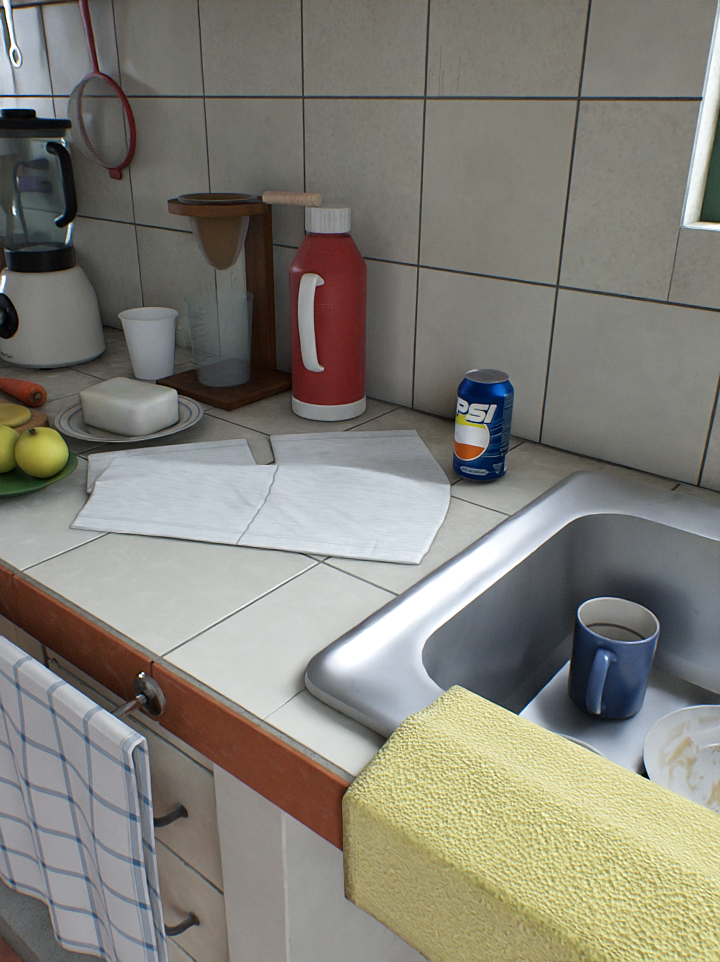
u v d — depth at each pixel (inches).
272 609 27.15
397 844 18.99
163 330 48.40
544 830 18.33
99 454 38.61
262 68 44.08
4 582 29.54
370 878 20.29
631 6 31.72
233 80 45.65
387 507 33.81
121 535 31.70
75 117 51.39
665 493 34.63
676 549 32.76
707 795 27.85
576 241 36.16
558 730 30.96
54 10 53.33
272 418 43.71
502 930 17.61
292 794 21.80
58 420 40.97
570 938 16.47
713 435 35.12
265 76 44.13
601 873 17.39
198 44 46.43
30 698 25.91
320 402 42.85
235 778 24.97
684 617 33.31
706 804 27.49
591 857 17.69
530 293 38.40
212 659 24.67
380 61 39.42
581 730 31.00
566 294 37.27
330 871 27.25
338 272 40.06
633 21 31.85
